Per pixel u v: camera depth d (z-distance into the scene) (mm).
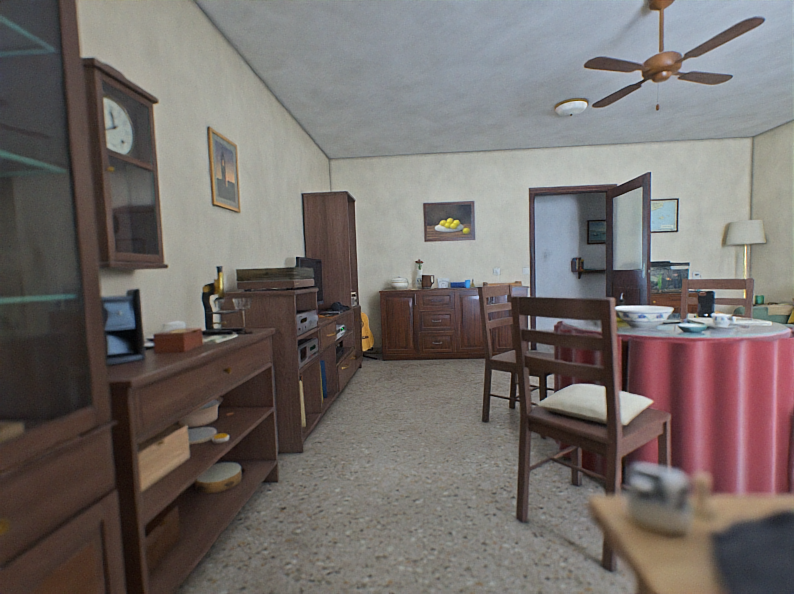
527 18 2521
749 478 1734
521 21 2550
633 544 445
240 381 1729
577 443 1536
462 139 4774
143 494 1264
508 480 2058
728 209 5120
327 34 2618
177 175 2067
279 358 2428
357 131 4394
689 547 438
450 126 4337
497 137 4745
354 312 4232
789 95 3824
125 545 1117
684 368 1716
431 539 1621
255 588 1395
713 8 2484
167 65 2012
